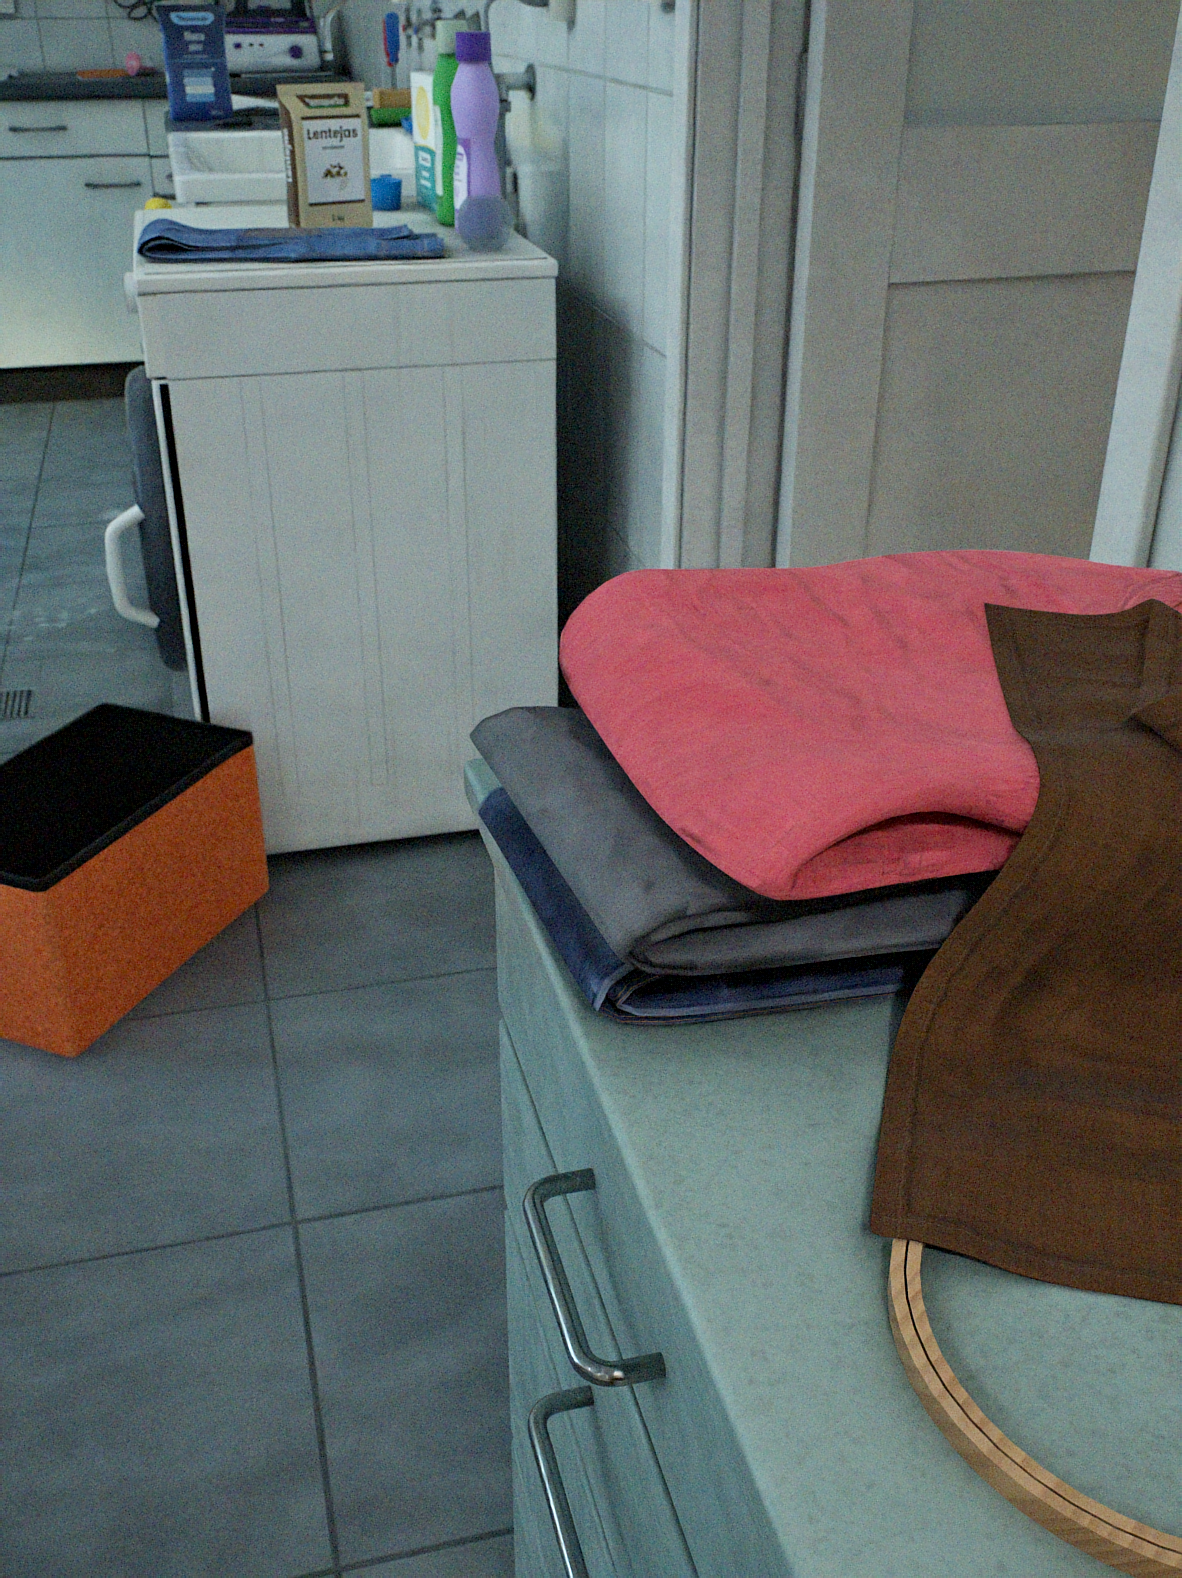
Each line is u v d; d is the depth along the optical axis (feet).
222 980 6.624
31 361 15.079
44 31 15.010
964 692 2.064
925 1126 1.718
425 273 6.355
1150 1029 1.888
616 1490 2.192
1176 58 2.893
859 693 2.027
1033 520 6.686
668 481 6.343
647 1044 1.882
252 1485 4.416
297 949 6.836
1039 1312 1.507
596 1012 1.940
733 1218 1.620
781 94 5.654
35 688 9.312
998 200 5.923
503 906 2.571
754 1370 1.444
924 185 5.812
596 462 7.628
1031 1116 1.715
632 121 6.398
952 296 6.099
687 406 6.122
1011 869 1.758
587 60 6.951
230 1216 5.369
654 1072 1.834
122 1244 5.250
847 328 5.985
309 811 7.365
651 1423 1.914
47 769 6.885
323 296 6.299
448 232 7.086
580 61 7.066
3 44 14.974
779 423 6.268
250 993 6.540
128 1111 5.862
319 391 6.470
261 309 6.261
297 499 6.657
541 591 7.143
